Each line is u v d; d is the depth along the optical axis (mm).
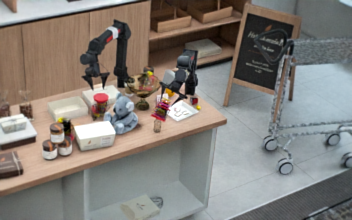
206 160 3870
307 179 4547
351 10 6076
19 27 4559
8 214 3555
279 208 4254
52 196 3675
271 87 5100
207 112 3727
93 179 3793
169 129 3548
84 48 4966
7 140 3256
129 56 5258
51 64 4867
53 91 5002
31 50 4708
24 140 3314
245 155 4748
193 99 3811
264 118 5210
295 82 5769
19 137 3286
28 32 4620
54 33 4747
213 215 4151
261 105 5383
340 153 4852
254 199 4318
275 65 5038
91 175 3767
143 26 5186
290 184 4485
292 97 5456
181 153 4114
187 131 3547
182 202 4052
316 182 4522
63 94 3794
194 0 5870
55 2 4815
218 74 5802
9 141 3261
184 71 3251
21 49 4657
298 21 4858
